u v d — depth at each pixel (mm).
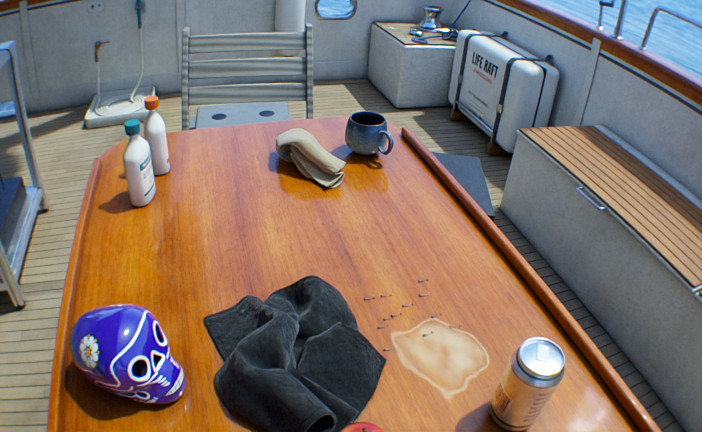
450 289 761
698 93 1674
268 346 558
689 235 1498
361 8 3374
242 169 1006
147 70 3078
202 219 852
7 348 1315
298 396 506
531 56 2615
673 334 1360
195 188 932
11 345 1330
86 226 783
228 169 1002
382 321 693
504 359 647
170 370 526
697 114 1703
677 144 1836
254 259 778
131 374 481
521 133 2071
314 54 3462
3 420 1086
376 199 956
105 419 495
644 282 1487
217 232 826
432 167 1066
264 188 953
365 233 863
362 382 584
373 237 855
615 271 1625
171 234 807
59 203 2044
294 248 811
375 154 1108
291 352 582
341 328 617
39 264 1686
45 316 1474
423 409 572
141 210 855
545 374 479
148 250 766
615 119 2188
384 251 826
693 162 1762
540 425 554
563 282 1920
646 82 1953
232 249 793
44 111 2900
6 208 1568
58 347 544
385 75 3332
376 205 939
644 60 1917
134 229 807
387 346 655
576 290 1845
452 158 1681
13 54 1539
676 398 1333
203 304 683
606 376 604
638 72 1988
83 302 647
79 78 2904
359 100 3318
